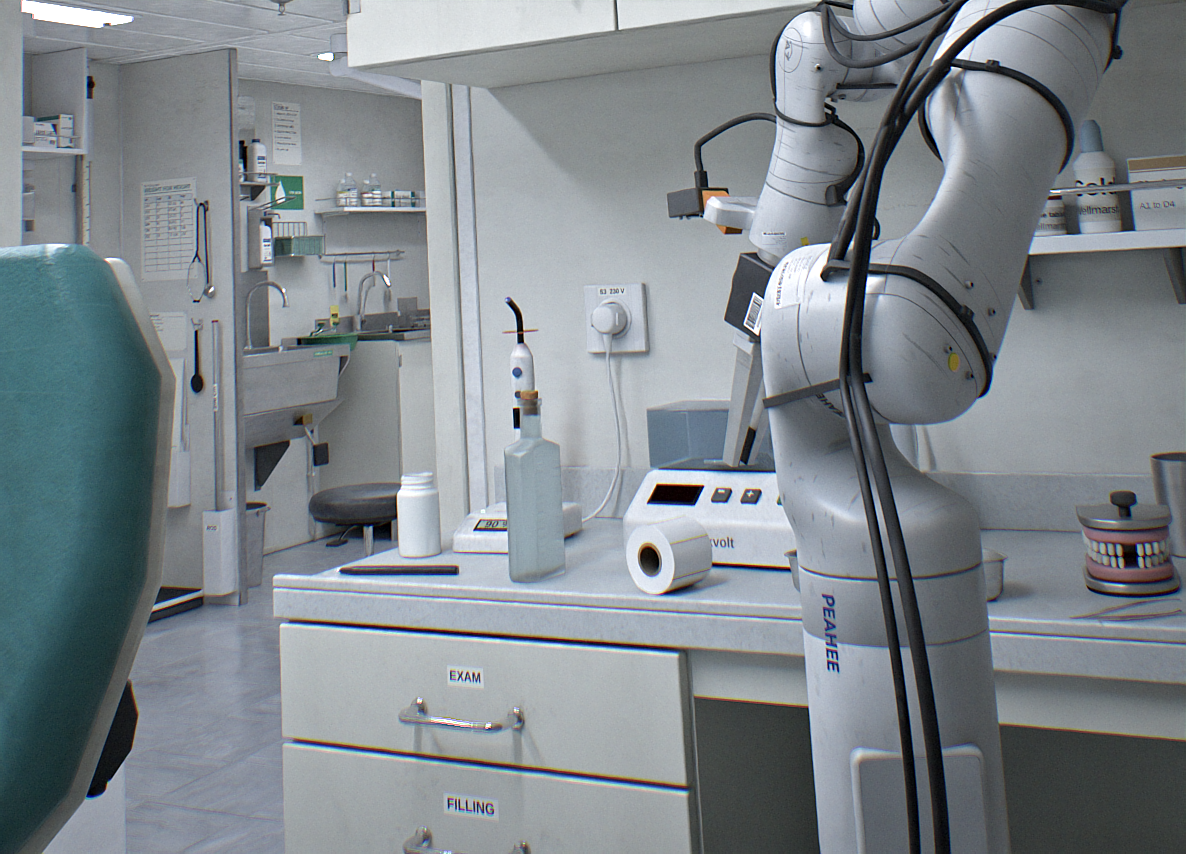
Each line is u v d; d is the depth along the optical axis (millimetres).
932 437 1713
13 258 534
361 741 1494
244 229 6904
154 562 503
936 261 745
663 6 1597
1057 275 1669
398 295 7869
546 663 1408
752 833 1424
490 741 1426
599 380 1922
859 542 729
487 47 1697
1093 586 1333
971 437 1692
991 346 759
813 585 747
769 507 1529
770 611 1310
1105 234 1554
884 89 1265
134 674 4779
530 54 1748
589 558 1623
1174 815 1515
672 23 1592
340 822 1494
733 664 1341
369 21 1780
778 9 1541
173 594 5666
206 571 5710
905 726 635
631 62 1871
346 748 1510
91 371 502
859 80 1254
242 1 5085
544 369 1962
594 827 1365
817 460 764
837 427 781
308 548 6832
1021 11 878
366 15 1783
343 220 7549
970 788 705
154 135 6214
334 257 7448
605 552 1651
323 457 6488
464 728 1395
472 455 1994
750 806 1428
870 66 1112
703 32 1655
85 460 490
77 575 474
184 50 6054
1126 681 1186
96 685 470
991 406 1686
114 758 507
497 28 1693
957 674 719
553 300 1968
